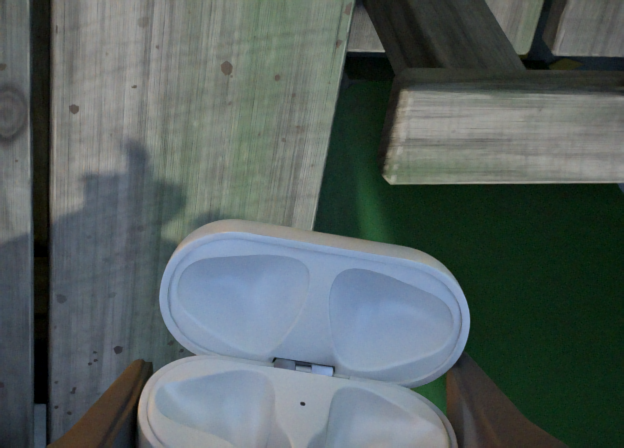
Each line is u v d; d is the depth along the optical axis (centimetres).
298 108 44.6
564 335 100.0
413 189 113.8
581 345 99.3
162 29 41.4
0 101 41.9
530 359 97.1
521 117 61.8
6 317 48.4
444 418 17.0
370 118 123.4
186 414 16.6
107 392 16.7
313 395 16.8
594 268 107.9
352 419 17.2
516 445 14.6
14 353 49.7
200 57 42.4
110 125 43.5
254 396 17.1
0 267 46.7
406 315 17.9
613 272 107.8
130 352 51.1
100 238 46.8
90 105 42.8
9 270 46.8
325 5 42.0
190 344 17.3
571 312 102.5
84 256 47.2
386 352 17.7
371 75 130.0
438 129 61.3
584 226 112.8
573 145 63.7
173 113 43.7
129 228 46.7
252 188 46.6
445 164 62.8
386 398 17.0
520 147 63.1
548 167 64.4
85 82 42.1
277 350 17.4
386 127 62.3
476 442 15.5
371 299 18.0
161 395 16.4
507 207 113.6
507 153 63.2
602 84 62.2
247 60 42.9
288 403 16.6
